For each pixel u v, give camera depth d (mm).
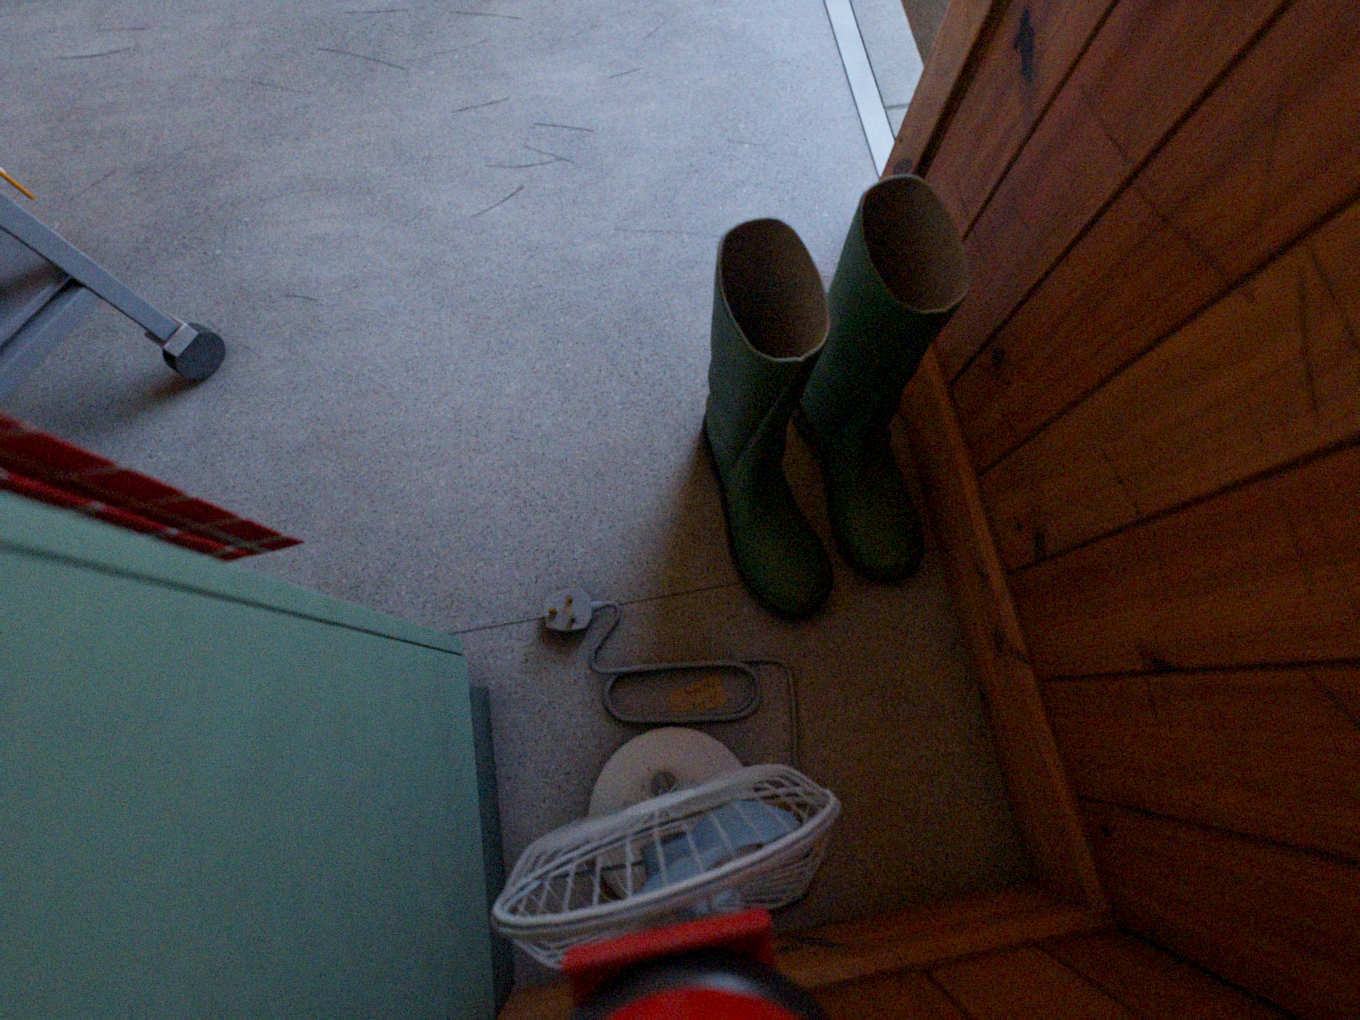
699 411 907
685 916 477
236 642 338
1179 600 494
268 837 339
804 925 734
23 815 219
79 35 1083
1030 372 629
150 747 273
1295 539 401
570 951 285
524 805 765
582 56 1085
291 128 1037
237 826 317
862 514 811
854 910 738
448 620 824
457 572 841
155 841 269
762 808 580
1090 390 555
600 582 840
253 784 334
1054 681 674
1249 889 478
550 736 787
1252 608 436
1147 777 559
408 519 860
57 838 229
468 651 814
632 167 1022
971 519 757
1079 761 650
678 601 834
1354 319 352
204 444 887
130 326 936
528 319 945
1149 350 490
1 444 306
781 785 775
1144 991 523
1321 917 428
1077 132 522
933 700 803
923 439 849
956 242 568
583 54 1086
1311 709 409
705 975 257
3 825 212
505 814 762
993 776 780
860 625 828
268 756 349
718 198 1008
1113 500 546
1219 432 439
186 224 985
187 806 288
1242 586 441
